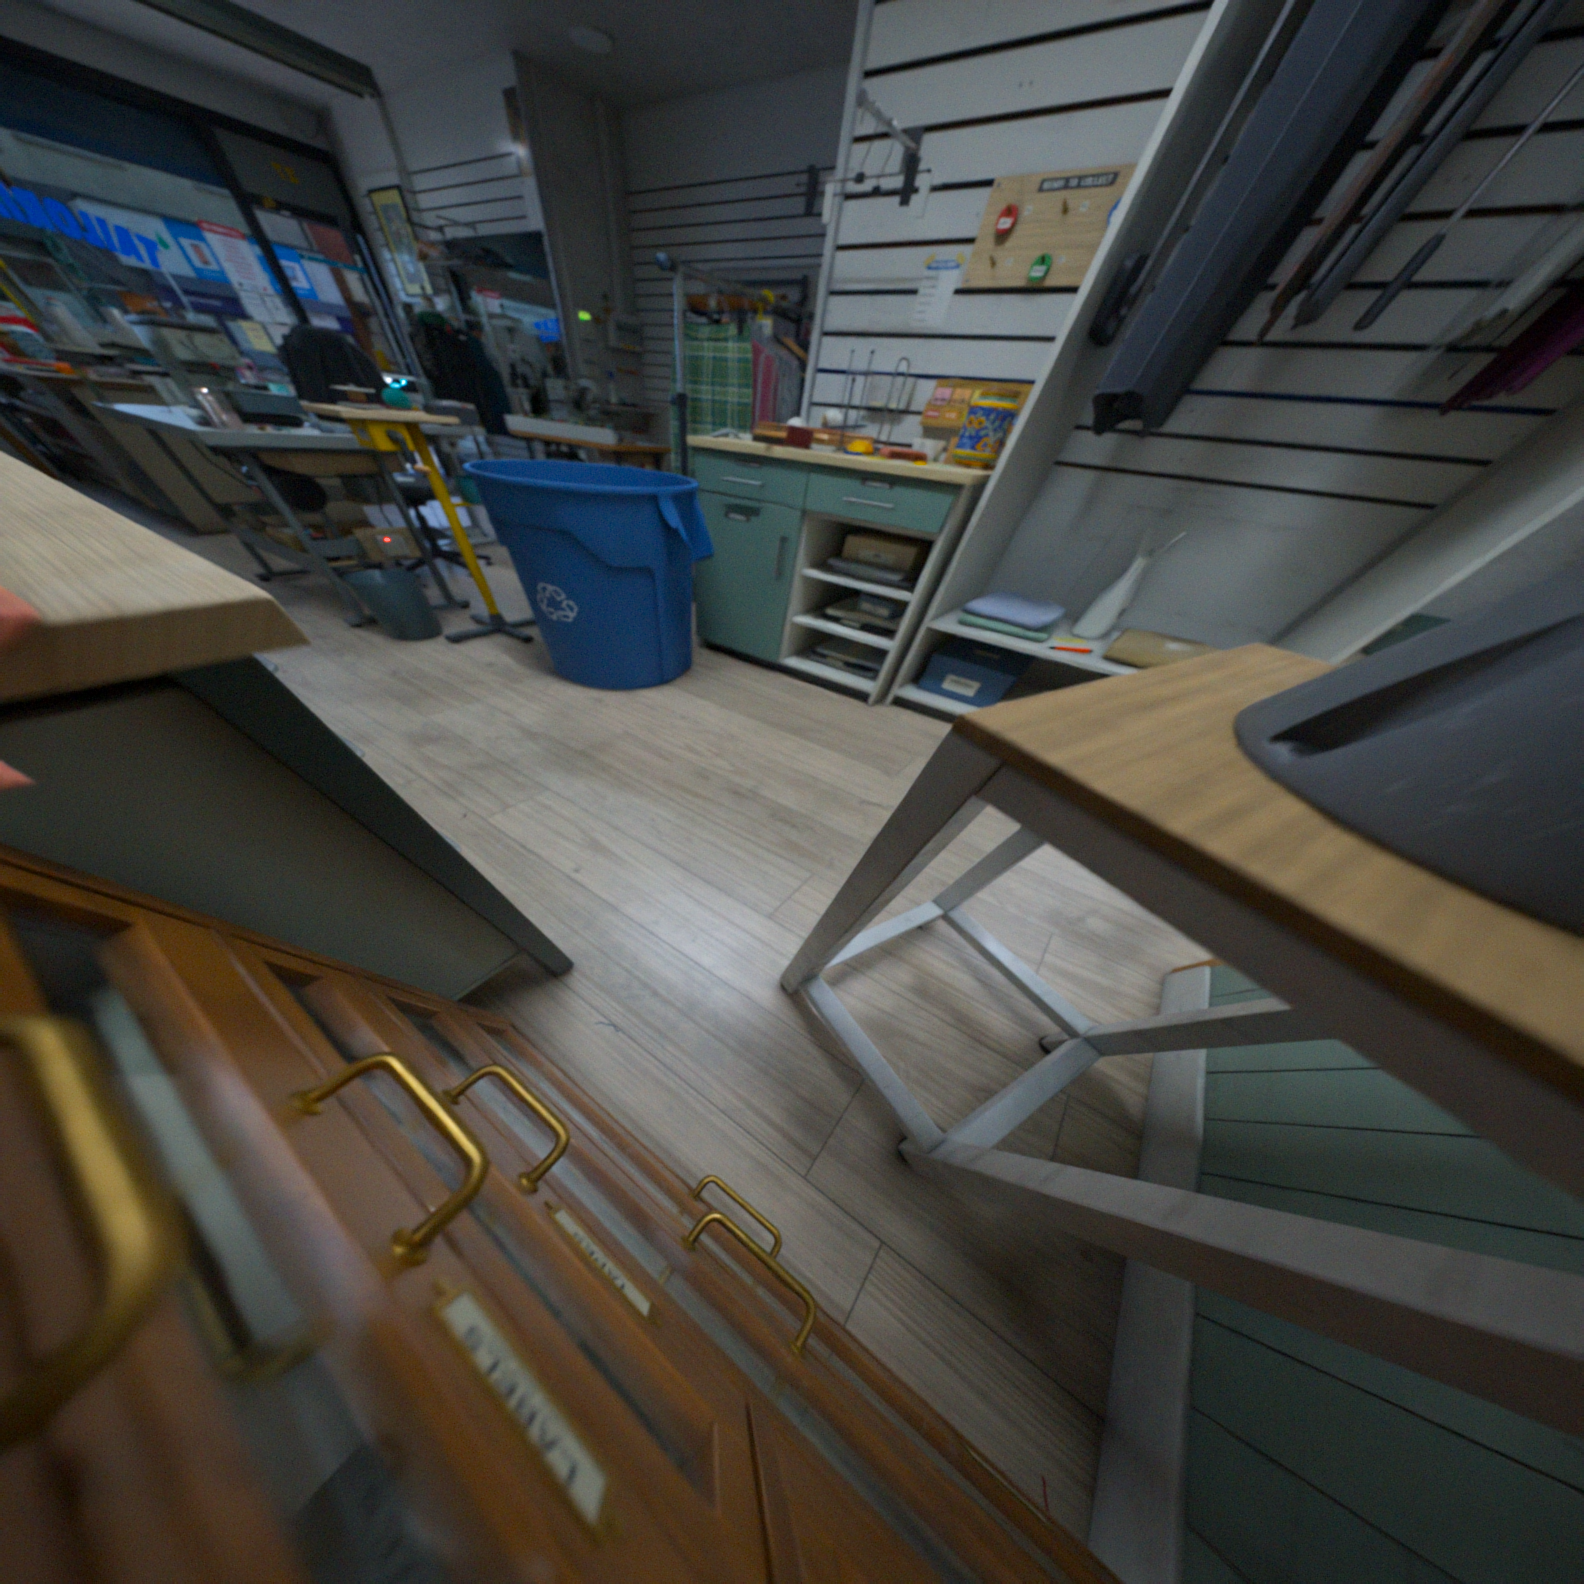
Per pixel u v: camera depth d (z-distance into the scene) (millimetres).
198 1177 178
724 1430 194
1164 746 235
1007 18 938
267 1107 171
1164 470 1249
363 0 2473
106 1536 68
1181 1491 417
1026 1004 865
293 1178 156
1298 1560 346
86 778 248
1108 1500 450
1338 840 185
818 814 1238
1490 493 938
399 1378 127
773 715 1635
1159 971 946
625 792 1241
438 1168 276
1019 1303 562
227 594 221
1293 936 165
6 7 2717
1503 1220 379
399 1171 192
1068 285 1118
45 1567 63
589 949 877
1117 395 997
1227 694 297
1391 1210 436
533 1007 785
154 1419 82
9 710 392
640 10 2347
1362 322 812
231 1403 119
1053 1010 739
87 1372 64
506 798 1183
